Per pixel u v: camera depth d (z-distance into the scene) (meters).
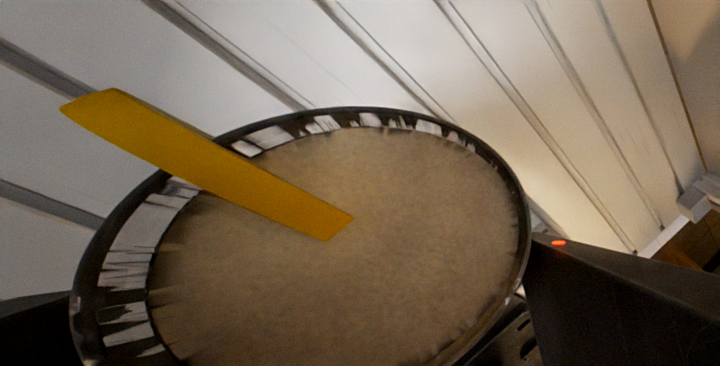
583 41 0.262
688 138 0.389
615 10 0.269
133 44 0.140
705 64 0.282
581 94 0.292
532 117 0.273
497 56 0.229
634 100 0.317
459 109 0.227
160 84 0.148
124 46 0.139
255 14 0.157
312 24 0.170
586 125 0.295
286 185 0.055
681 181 0.414
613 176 0.340
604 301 0.054
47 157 0.138
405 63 0.199
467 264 0.081
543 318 0.077
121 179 0.152
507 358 0.279
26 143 0.134
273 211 0.054
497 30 0.222
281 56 0.167
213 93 0.159
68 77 0.140
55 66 0.132
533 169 0.280
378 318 0.067
